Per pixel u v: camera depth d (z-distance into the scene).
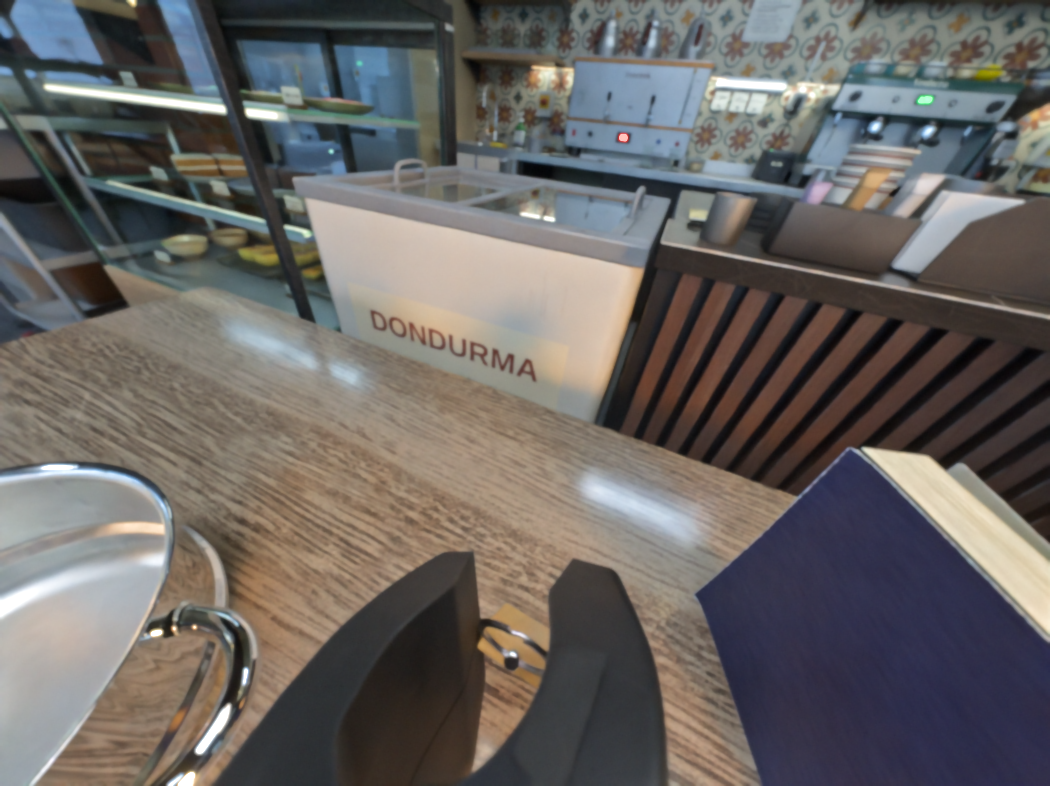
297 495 0.297
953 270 0.330
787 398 0.546
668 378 0.611
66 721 0.178
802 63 1.750
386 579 0.250
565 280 0.505
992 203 0.315
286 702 0.066
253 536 0.265
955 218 0.329
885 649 0.133
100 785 0.130
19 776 0.162
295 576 0.246
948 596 0.116
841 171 0.433
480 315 0.605
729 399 0.568
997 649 0.103
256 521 0.275
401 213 0.555
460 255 0.554
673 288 0.524
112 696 0.131
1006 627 0.102
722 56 1.849
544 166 2.325
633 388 0.652
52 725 0.176
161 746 0.152
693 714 0.205
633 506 0.319
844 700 0.147
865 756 0.136
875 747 0.133
